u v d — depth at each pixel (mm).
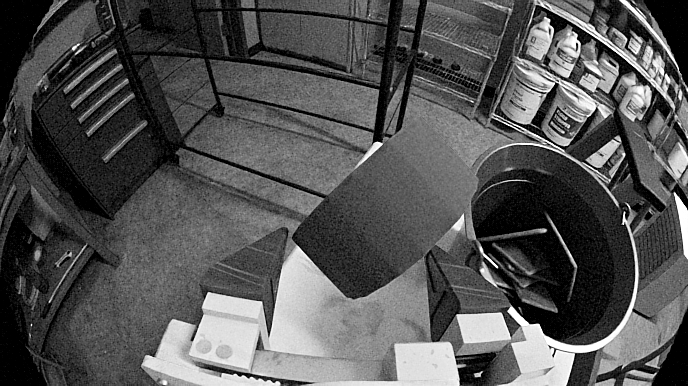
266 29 2201
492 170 378
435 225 130
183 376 77
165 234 1312
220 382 79
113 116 1082
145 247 1258
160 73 2277
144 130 1309
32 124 820
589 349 204
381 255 134
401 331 437
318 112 1890
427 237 130
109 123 1076
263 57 2362
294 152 1667
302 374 88
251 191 1493
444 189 135
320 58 2193
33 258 853
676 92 757
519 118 1707
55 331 861
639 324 1008
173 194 1459
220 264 114
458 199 136
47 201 689
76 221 868
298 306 456
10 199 447
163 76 2236
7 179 415
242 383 81
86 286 1077
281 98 1978
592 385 464
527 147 381
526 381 86
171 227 1338
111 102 1036
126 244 1254
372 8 1983
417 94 2078
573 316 339
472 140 1810
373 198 131
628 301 234
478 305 106
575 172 372
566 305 381
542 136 1918
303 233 149
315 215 140
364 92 2051
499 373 96
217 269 110
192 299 1134
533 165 397
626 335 990
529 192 436
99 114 999
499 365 98
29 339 567
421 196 131
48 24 565
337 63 2153
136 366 906
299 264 500
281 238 145
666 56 760
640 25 849
